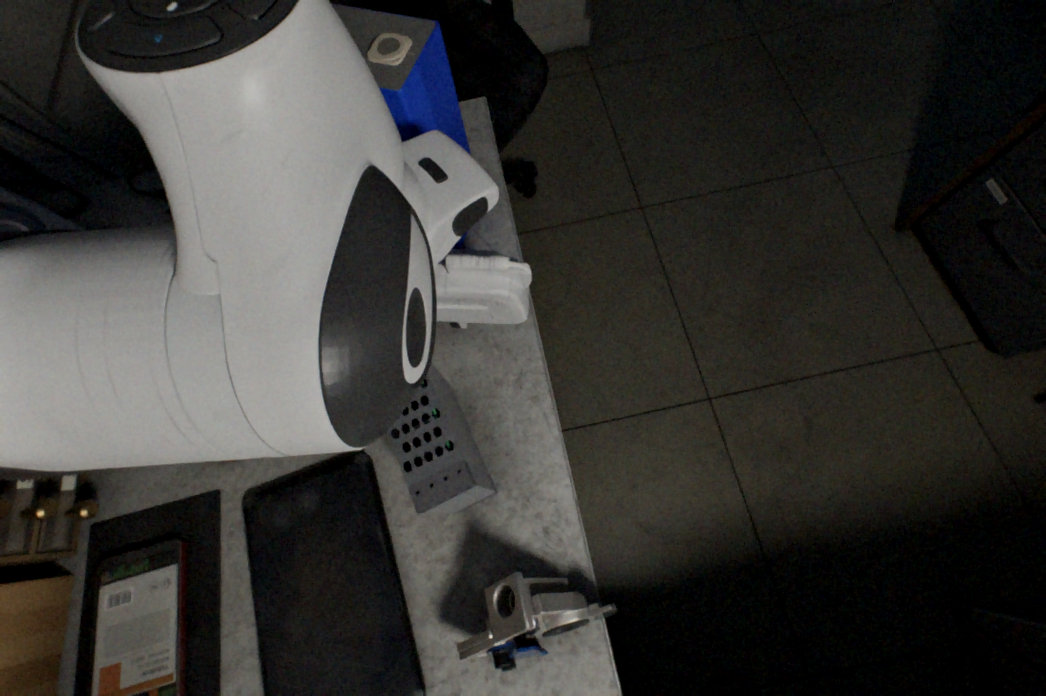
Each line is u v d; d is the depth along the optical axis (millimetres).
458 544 398
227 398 145
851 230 1301
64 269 149
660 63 1584
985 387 1124
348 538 398
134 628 386
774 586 1014
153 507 431
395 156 206
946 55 1495
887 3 1598
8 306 144
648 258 1321
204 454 164
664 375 1198
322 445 163
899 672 943
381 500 413
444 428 308
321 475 420
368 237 161
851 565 1015
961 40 1512
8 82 675
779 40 1579
